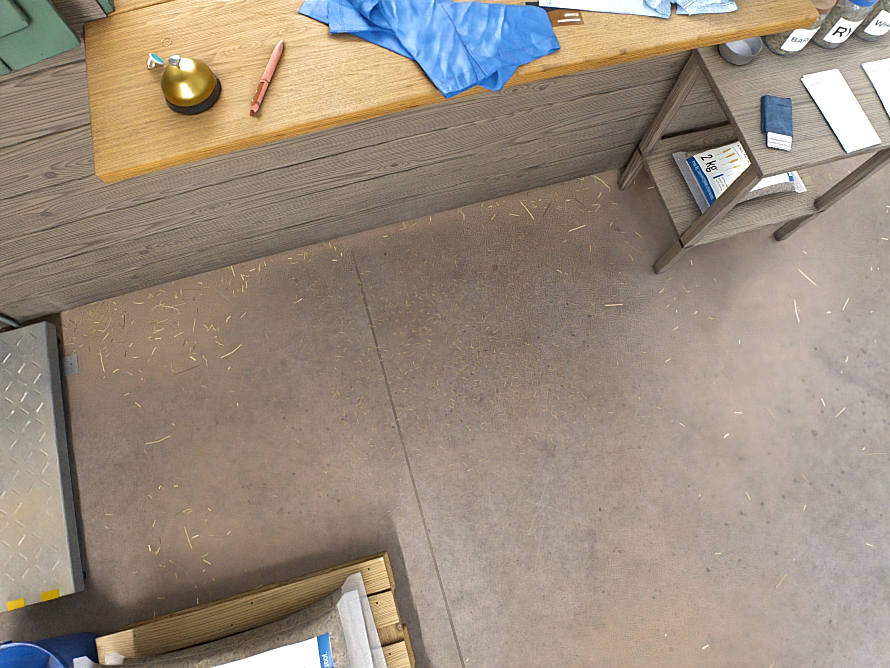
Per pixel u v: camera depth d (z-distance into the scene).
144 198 1.269
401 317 1.694
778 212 1.583
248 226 1.522
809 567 1.513
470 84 0.781
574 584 1.491
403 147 1.384
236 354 1.649
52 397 1.522
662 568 1.507
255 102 0.757
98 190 1.192
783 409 1.640
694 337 1.698
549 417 1.618
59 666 1.393
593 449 1.595
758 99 1.185
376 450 1.580
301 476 1.555
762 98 1.181
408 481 1.558
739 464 1.591
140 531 1.501
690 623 1.467
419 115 1.282
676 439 1.608
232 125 0.760
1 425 1.489
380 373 1.644
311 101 0.774
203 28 0.808
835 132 1.161
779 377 1.668
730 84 1.194
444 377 1.645
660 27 0.828
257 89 0.762
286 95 0.776
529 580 1.491
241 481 1.547
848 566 1.515
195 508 1.523
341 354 1.657
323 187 1.450
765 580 1.502
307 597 1.336
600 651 1.444
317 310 1.694
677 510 1.551
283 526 1.516
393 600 1.339
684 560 1.513
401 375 1.643
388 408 1.615
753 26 0.838
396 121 1.279
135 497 1.526
